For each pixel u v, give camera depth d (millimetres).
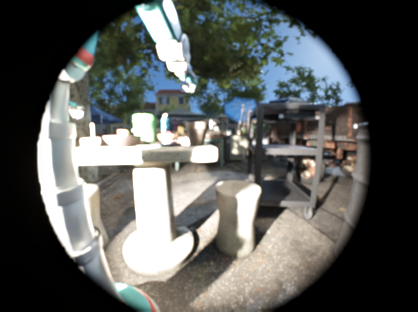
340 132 1502
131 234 1118
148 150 545
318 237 1010
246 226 895
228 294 646
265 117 1778
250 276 748
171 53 308
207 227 1237
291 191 1496
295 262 810
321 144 1123
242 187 965
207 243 1040
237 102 6012
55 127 255
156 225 844
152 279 728
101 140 669
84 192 328
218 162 4322
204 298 628
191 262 864
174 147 569
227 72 3418
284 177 2686
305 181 2248
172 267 788
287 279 696
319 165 1150
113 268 771
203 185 2312
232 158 4375
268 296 610
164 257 819
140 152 542
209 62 2760
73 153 311
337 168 3276
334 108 1551
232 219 886
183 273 780
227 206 879
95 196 898
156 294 637
